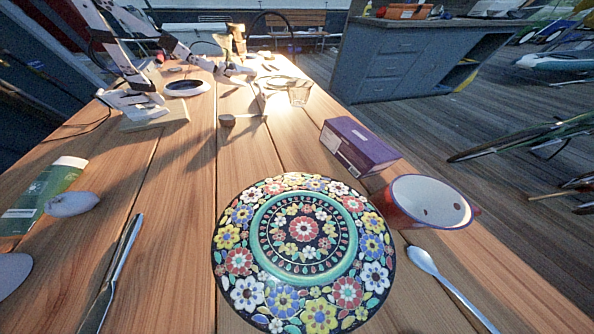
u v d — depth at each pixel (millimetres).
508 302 169
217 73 412
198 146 342
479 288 177
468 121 1707
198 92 518
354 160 264
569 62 1981
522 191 1077
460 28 1327
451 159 1116
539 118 1769
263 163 308
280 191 186
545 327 156
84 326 151
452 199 189
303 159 317
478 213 176
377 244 150
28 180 273
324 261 135
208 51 3144
